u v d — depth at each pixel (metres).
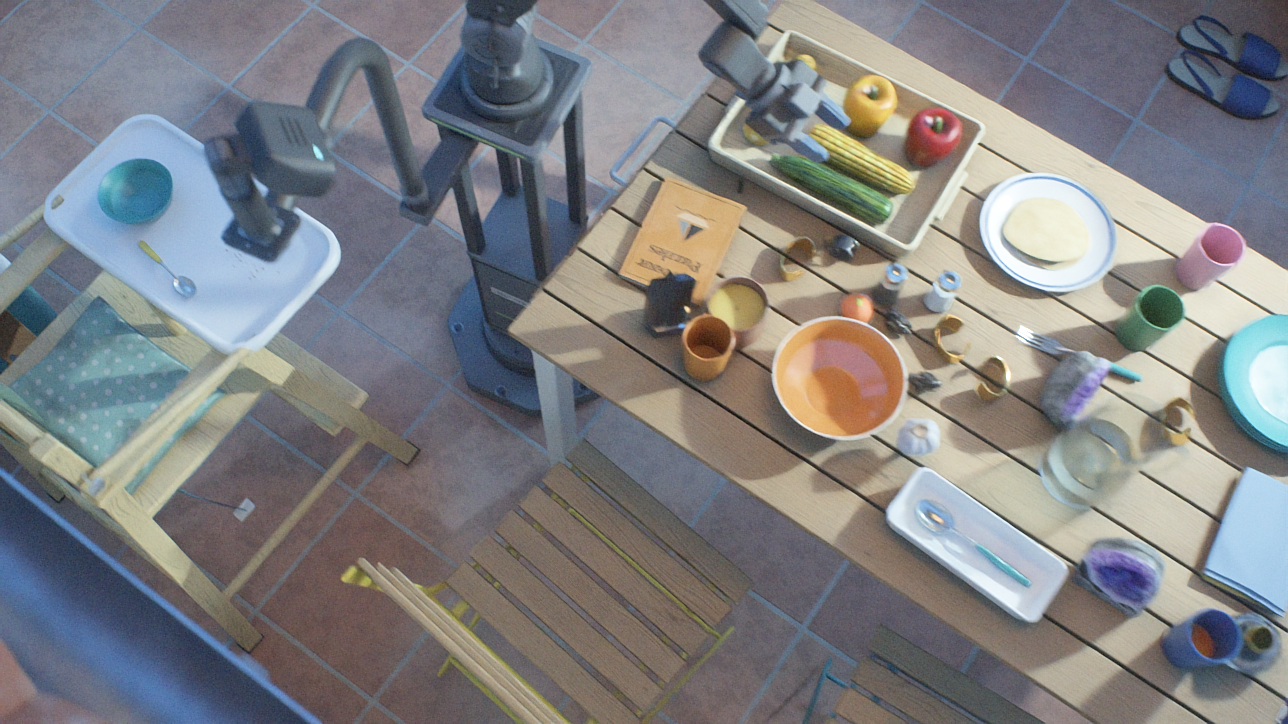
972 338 1.756
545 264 2.010
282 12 2.858
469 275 2.599
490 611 1.864
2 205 2.640
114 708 0.861
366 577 1.563
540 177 1.766
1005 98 2.811
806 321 1.760
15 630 0.878
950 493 1.639
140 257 1.789
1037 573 1.618
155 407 1.861
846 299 1.738
